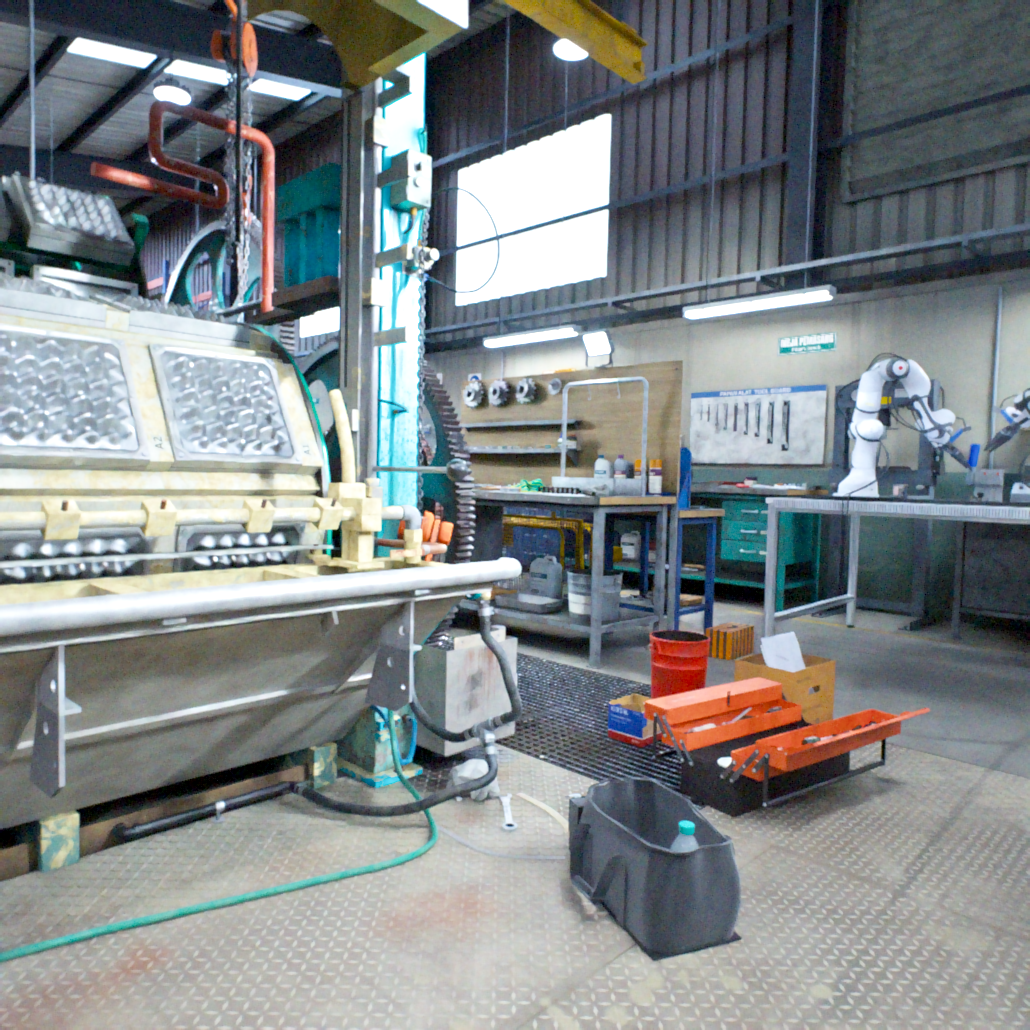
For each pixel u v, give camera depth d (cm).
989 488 509.7
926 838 210.3
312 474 218.5
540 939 160.3
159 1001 139.0
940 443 401.7
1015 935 166.0
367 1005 139.2
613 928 164.8
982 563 473.5
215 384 204.2
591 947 158.0
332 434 317.5
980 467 531.9
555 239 828.9
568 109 796.3
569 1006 140.2
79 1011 135.8
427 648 244.4
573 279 814.4
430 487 260.2
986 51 551.0
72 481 172.8
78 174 1139.0
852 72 609.4
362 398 216.9
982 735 297.6
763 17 661.3
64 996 139.7
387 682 191.5
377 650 193.9
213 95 1010.4
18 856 179.8
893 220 591.6
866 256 569.4
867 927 167.4
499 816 217.5
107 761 176.6
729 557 589.9
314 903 171.5
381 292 213.7
